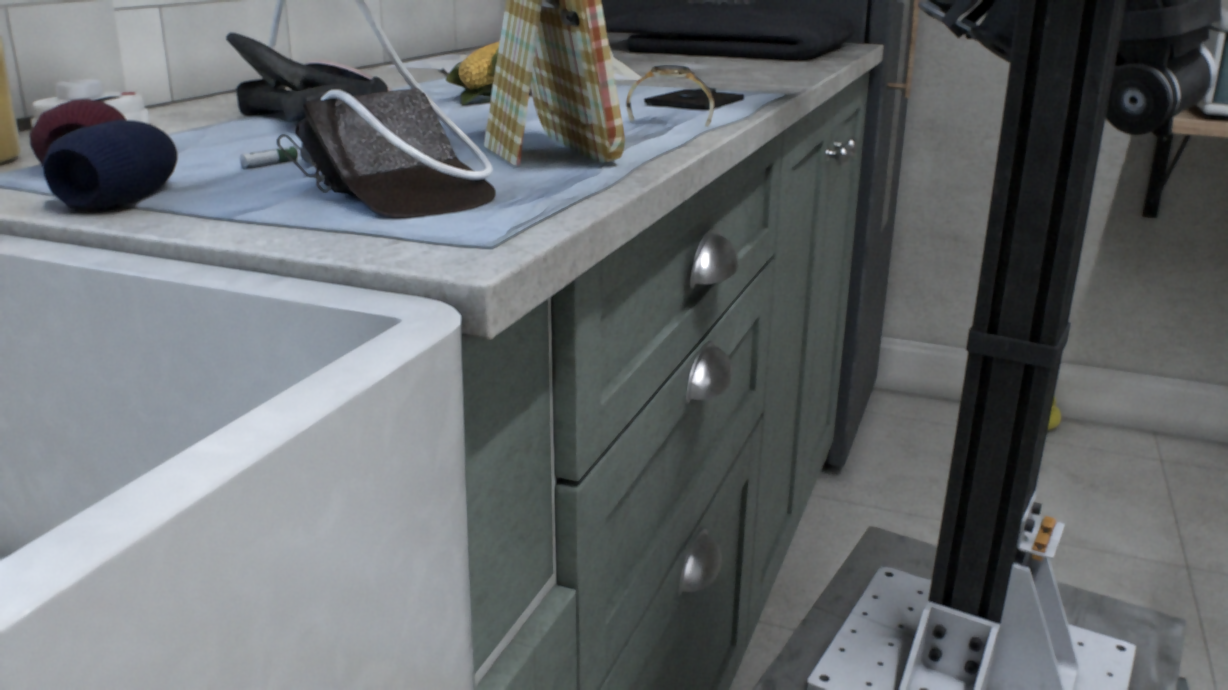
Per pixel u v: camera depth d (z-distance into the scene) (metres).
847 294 1.906
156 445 0.556
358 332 0.471
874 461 2.173
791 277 1.363
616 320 0.726
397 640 0.439
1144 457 2.190
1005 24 0.837
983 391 0.735
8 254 0.552
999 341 0.705
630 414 0.764
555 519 0.700
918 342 2.465
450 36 1.525
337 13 1.262
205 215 0.581
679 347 0.864
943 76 2.231
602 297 0.670
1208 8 0.744
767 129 0.968
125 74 0.967
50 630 0.258
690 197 0.829
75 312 0.545
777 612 1.674
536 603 0.689
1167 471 2.129
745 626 1.388
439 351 0.434
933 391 2.485
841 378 2.014
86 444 0.582
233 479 0.320
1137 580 1.753
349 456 0.381
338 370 0.398
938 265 2.386
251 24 1.121
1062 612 0.804
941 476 2.111
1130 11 0.744
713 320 0.962
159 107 1.002
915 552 1.009
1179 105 0.759
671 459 0.922
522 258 0.508
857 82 1.637
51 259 0.540
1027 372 0.712
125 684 0.287
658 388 0.839
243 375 0.510
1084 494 2.039
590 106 0.700
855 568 0.983
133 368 0.542
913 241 2.389
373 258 0.507
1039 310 0.693
